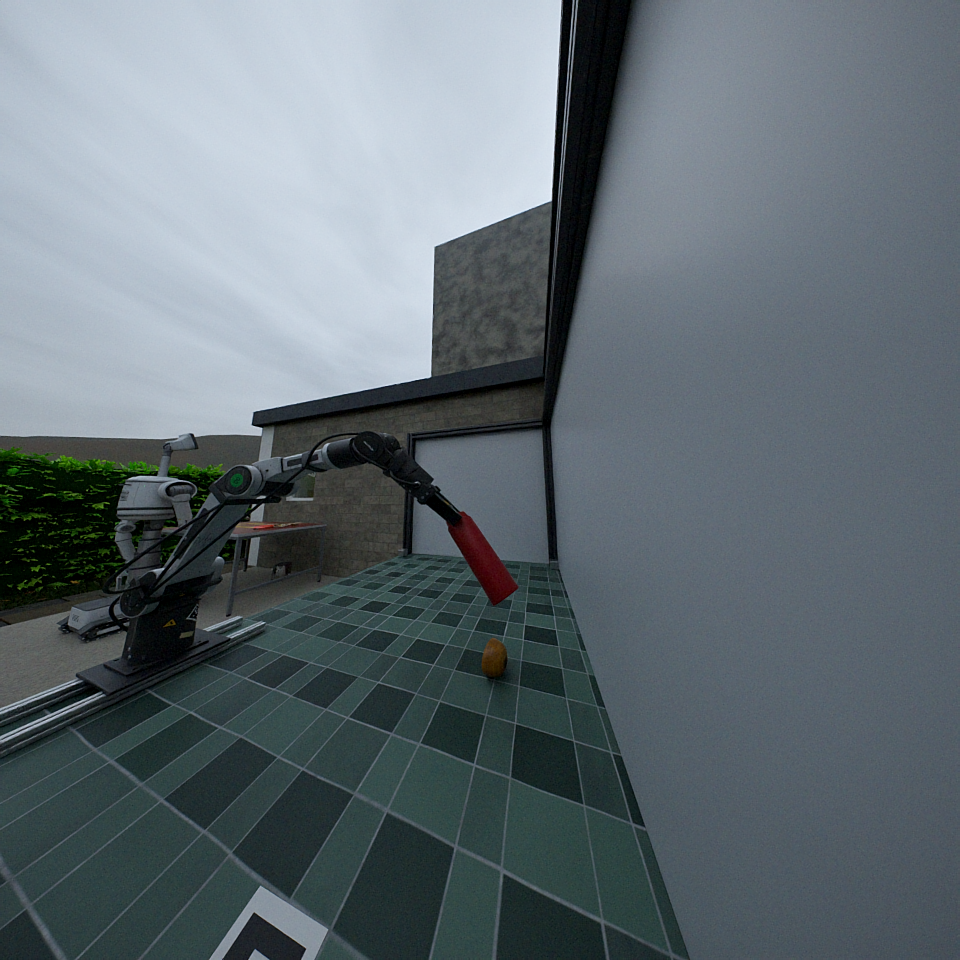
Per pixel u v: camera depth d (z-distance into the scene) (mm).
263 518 3466
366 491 2921
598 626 325
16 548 2780
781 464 75
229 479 371
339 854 181
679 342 123
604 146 220
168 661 368
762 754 86
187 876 170
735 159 86
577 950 142
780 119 71
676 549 134
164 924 151
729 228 90
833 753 65
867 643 57
